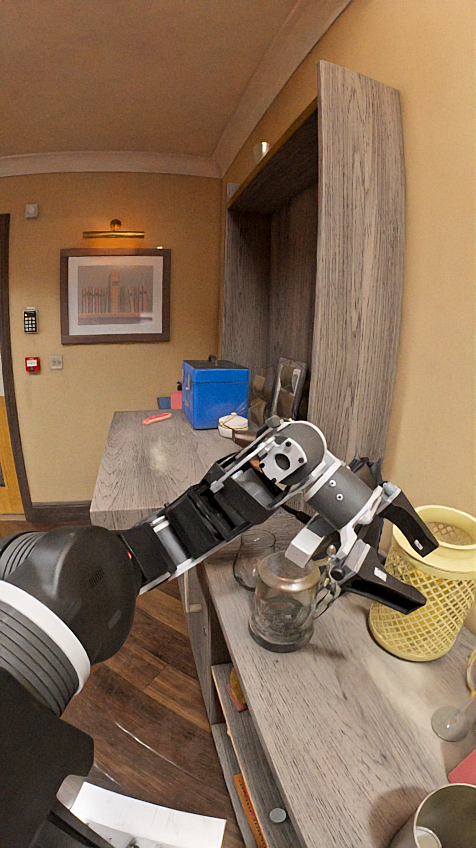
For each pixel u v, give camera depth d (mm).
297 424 372
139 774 800
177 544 426
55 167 1689
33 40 682
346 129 506
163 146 1681
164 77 1041
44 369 2045
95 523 594
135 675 1213
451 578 368
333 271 579
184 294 2151
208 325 2247
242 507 365
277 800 439
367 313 619
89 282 1964
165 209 1962
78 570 206
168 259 2036
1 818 76
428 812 184
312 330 988
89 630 198
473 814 153
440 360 560
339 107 489
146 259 2014
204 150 1747
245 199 1057
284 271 1145
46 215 1780
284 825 386
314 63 776
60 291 1918
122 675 1204
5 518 2264
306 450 336
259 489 379
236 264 1236
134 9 634
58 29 660
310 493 336
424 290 578
